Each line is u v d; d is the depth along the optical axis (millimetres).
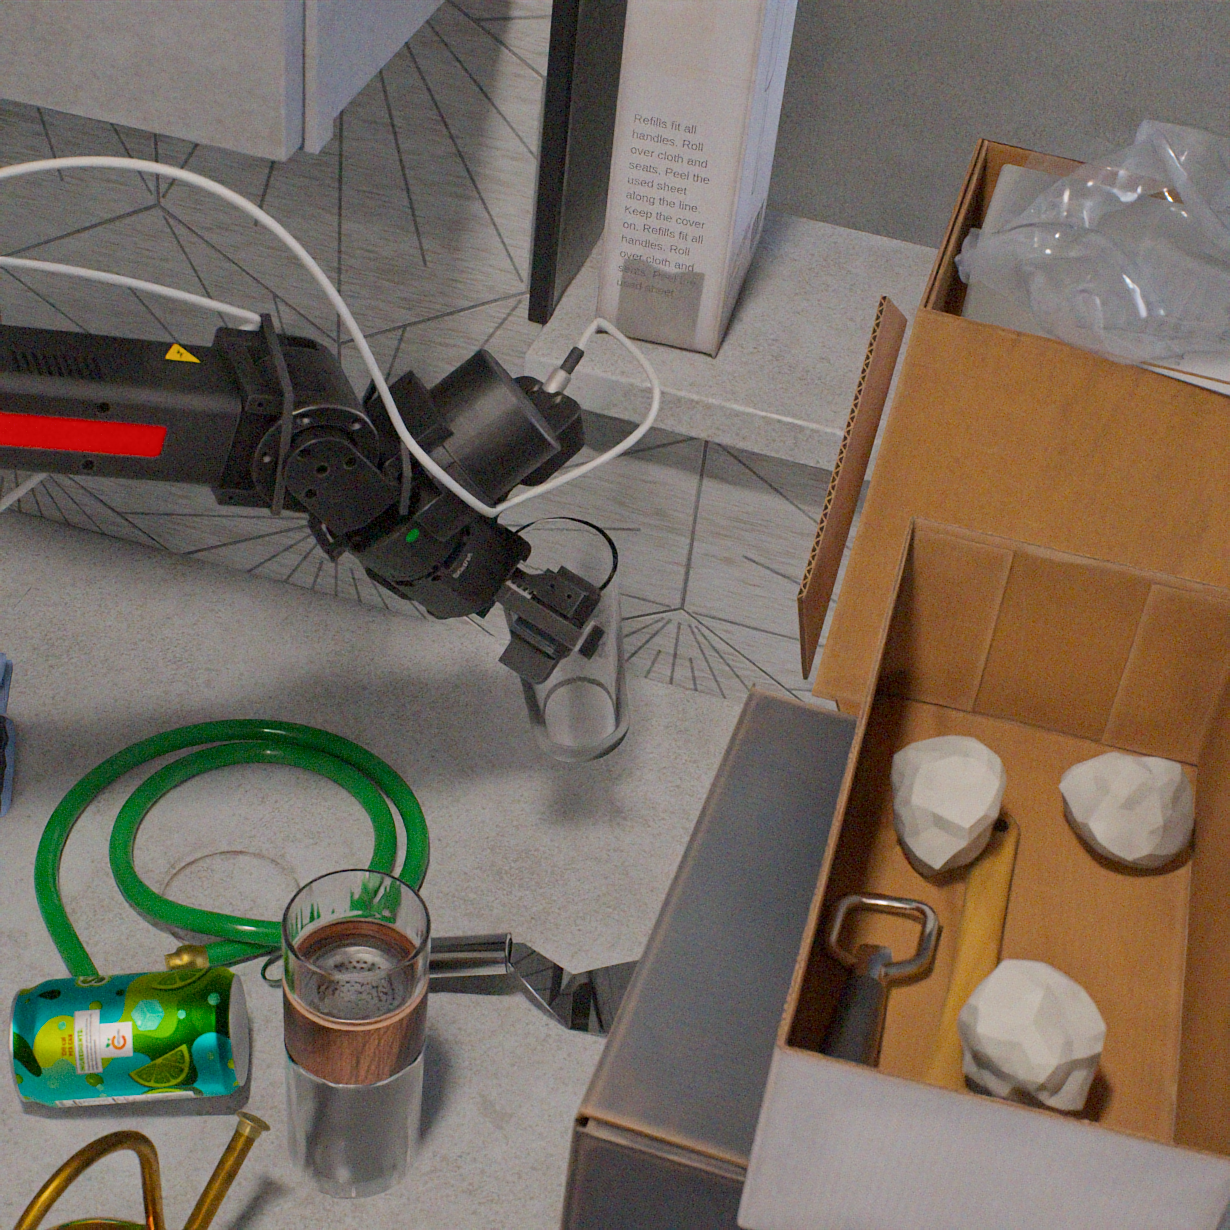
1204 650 850
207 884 1227
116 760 1277
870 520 1119
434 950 1157
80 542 1453
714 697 1401
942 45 2445
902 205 2585
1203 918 781
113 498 1438
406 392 999
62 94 863
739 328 1278
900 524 1118
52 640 1373
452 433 988
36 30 847
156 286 942
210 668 1369
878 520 1119
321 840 1263
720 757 1357
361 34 906
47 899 1187
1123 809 818
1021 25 2404
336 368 973
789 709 892
